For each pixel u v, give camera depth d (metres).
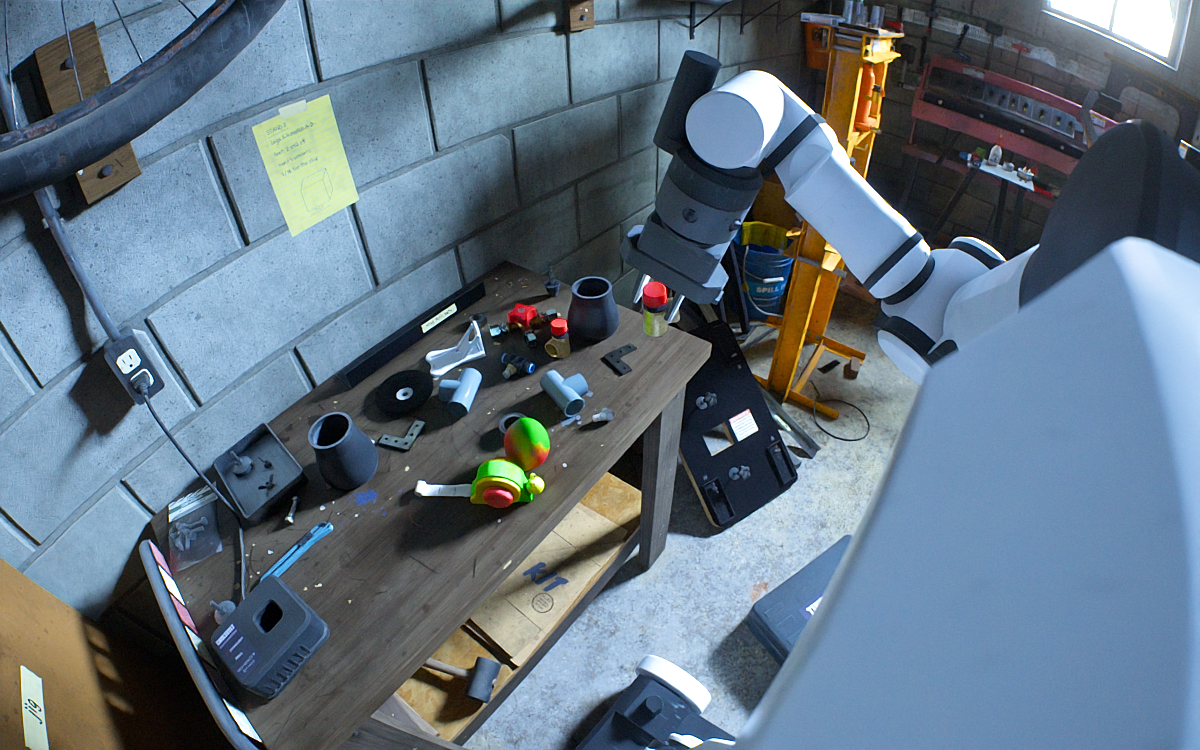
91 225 0.434
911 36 2.057
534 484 0.671
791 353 1.798
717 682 1.173
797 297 1.648
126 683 0.502
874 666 0.051
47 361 0.429
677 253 0.506
